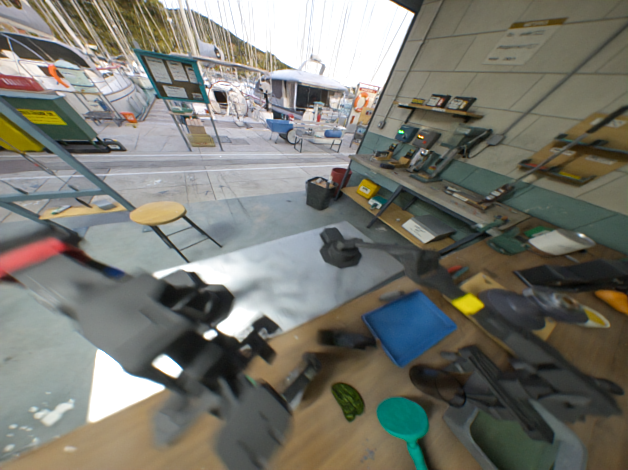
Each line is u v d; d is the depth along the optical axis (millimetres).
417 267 371
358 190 2328
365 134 2342
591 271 617
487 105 1265
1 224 1517
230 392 137
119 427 303
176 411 156
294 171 3378
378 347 456
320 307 570
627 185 934
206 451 296
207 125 5407
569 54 940
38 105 2250
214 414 173
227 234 1787
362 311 528
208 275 607
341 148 5364
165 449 292
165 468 278
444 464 319
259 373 384
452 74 1365
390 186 1668
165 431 144
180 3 8289
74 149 2707
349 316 510
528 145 1171
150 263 1411
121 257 1419
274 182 2882
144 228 1692
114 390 368
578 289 689
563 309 437
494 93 1216
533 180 1208
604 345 545
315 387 378
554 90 1016
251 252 714
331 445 319
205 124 5477
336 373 402
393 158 2071
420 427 295
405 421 312
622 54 831
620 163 924
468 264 760
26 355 902
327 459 306
